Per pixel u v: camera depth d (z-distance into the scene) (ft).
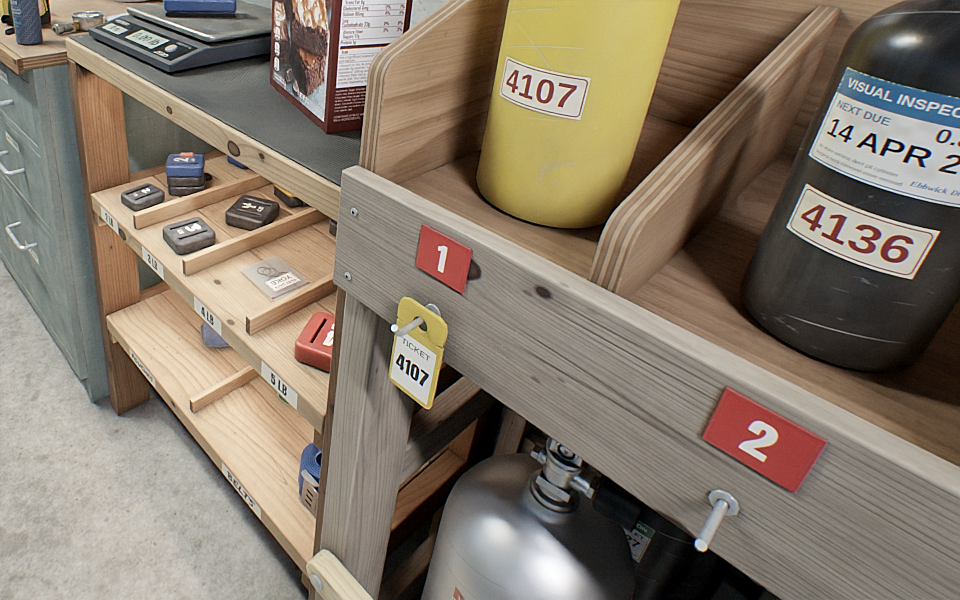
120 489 4.194
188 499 4.151
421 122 1.610
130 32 3.320
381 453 2.059
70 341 4.642
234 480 3.221
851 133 0.956
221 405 3.626
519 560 1.709
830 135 0.994
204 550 3.832
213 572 3.709
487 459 2.079
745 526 0.970
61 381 5.070
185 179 3.842
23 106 3.994
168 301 4.501
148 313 4.361
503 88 1.438
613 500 1.625
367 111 1.513
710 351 0.977
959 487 0.753
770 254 1.116
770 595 2.364
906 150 0.893
